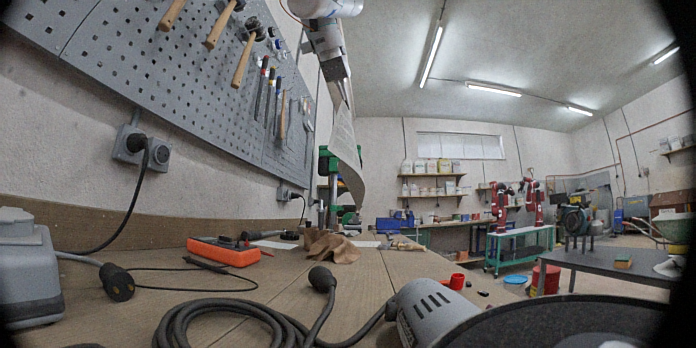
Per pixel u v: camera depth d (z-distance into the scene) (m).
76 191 0.146
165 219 0.347
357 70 2.551
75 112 0.136
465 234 3.128
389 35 1.860
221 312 0.162
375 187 3.626
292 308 0.209
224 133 0.586
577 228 0.582
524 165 3.123
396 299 0.165
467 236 3.111
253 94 0.750
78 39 0.092
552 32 0.960
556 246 2.155
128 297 0.104
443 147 3.672
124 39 0.184
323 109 2.339
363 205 3.590
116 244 0.203
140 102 0.265
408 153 3.661
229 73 0.575
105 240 0.180
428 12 1.436
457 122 3.621
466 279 0.267
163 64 0.306
